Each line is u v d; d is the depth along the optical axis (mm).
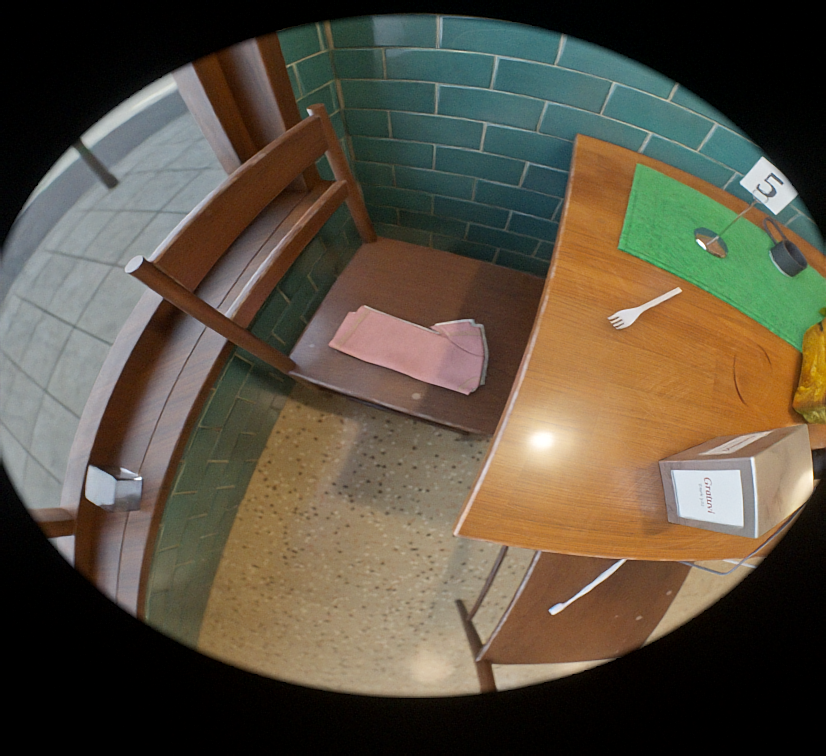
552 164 643
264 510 977
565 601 488
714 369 353
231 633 777
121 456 507
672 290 385
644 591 478
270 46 300
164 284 327
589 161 482
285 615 831
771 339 366
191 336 587
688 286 394
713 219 440
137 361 543
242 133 504
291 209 687
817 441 305
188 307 378
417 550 935
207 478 751
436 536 951
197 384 556
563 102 456
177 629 607
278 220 676
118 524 457
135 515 467
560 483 317
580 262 403
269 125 494
